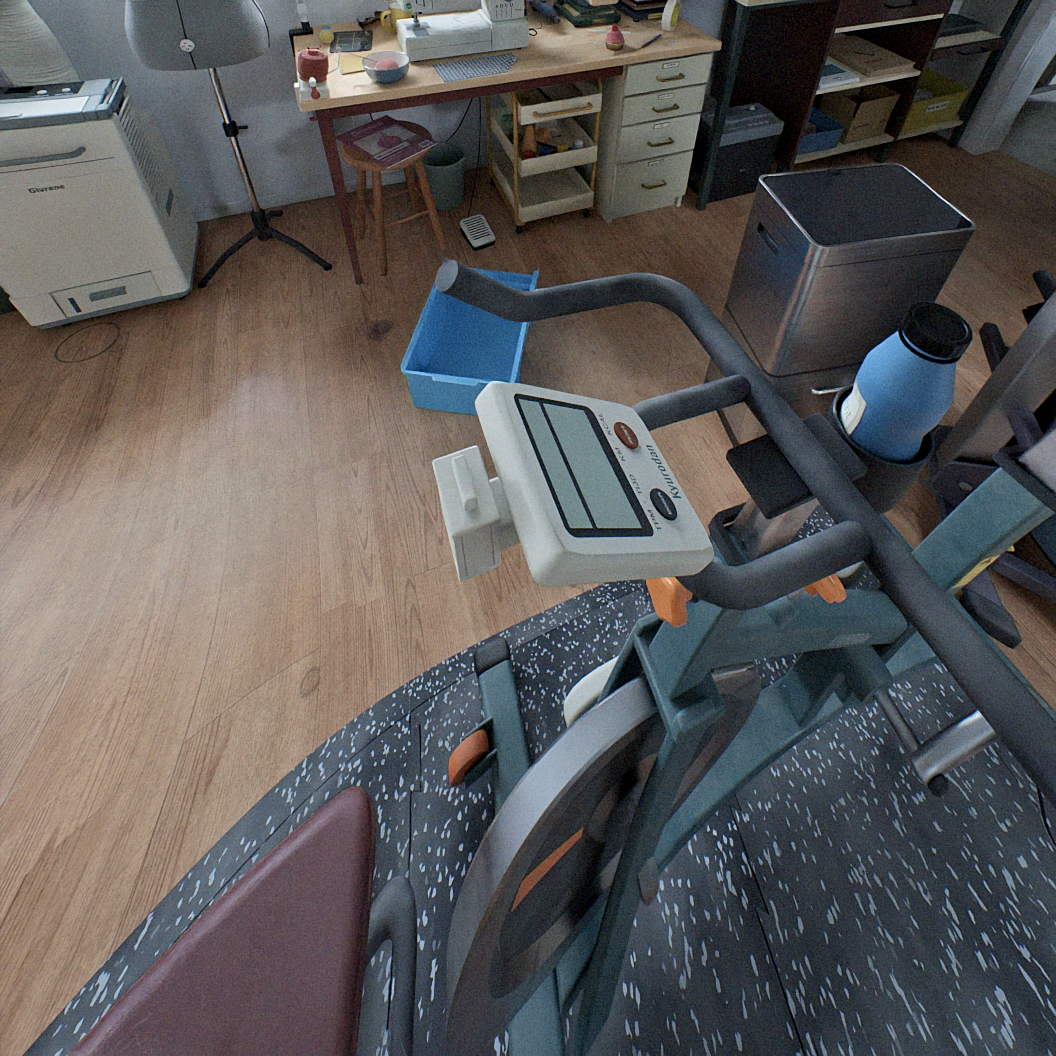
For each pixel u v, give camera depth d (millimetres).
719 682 779
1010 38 2604
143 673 1222
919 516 1456
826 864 1079
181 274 1878
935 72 2890
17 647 1286
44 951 1082
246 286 2033
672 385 1747
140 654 1240
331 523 1401
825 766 1133
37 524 1431
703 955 1023
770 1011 1015
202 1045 689
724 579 395
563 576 300
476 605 1271
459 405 1627
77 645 1267
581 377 1761
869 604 954
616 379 1759
